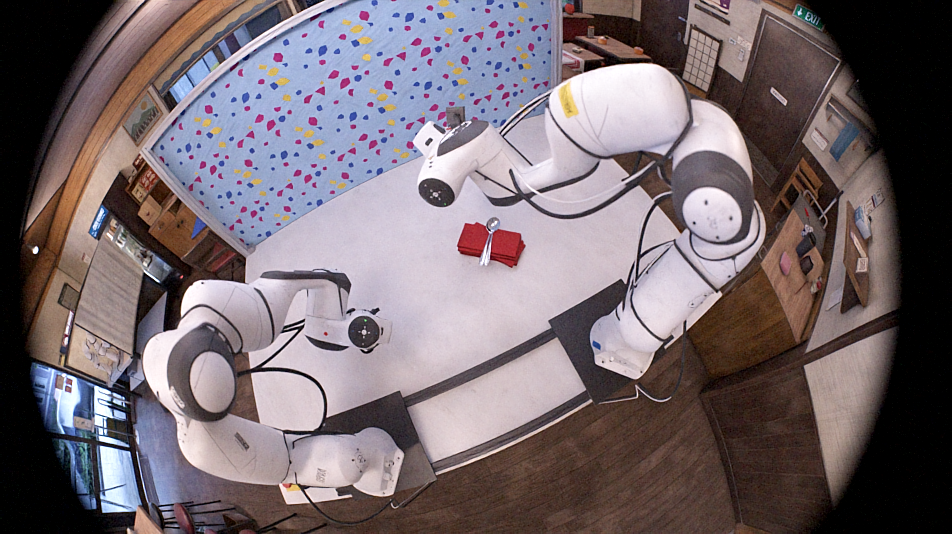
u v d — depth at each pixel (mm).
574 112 268
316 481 377
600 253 939
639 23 2233
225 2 799
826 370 261
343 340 566
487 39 894
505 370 820
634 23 2311
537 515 1128
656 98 192
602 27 2425
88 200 850
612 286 842
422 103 1067
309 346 947
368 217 1174
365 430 727
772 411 570
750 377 773
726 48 1249
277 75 681
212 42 1054
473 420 767
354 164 1179
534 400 766
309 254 1142
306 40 628
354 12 617
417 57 876
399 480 674
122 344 1106
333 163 1123
